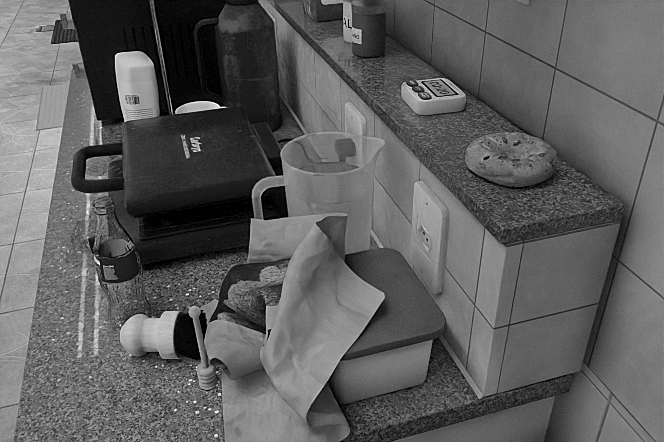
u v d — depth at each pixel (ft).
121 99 3.767
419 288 2.209
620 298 2.038
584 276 1.992
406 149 2.439
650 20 1.712
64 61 15.086
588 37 1.964
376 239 3.006
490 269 1.939
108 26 3.932
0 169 10.243
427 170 2.277
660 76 1.713
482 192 1.957
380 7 2.996
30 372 2.326
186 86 4.277
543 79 2.230
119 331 2.506
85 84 5.011
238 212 2.904
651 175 1.810
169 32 4.061
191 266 2.870
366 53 3.106
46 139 11.215
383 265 2.341
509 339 2.044
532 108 2.327
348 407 2.148
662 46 1.688
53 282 2.793
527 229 1.807
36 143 11.095
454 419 2.172
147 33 4.024
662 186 1.777
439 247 2.235
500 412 2.349
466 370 2.258
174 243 2.788
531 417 2.429
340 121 3.267
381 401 2.167
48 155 10.650
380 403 2.160
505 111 2.513
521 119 2.411
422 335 2.008
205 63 4.235
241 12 3.712
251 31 3.719
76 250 3.005
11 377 6.285
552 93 2.194
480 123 2.409
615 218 1.895
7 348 6.644
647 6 1.714
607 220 1.889
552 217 1.823
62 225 3.201
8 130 11.606
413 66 3.001
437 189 2.220
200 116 3.382
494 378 2.130
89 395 2.224
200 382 2.224
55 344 2.451
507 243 1.818
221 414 2.136
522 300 1.963
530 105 2.336
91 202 3.395
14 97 13.078
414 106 2.496
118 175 3.306
